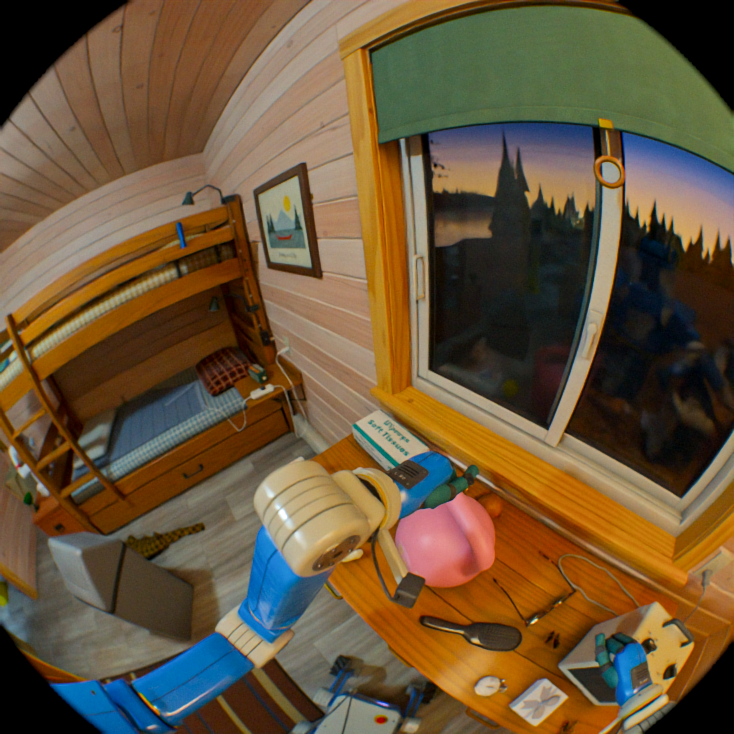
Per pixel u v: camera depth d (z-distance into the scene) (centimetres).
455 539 42.0
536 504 57.3
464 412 77.2
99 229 124.0
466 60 23.1
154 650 63.3
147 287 110.2
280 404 196.7
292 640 89.2
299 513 16.2
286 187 82.3
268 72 55.5
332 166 62.2
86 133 37.6
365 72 36.4
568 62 12.5
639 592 29.7
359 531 17.2
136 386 198.3
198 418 161.7
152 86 39.6
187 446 155.5
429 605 45.4
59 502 85.9
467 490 69.5
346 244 74.3
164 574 88.5
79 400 155.6
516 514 60.5
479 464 64.6
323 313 103.7
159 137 91.6
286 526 15.8
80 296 80.7
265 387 149.6
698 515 23.6
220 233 123.5
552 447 58.1
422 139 47.0
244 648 22.1
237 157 105.2
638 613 17.9
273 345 180.7
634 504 40.0
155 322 194.0
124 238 144.7
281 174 78.7
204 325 228.8
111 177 105.2
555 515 53.1
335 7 23.7
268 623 21.4
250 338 214.5
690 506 27.6
